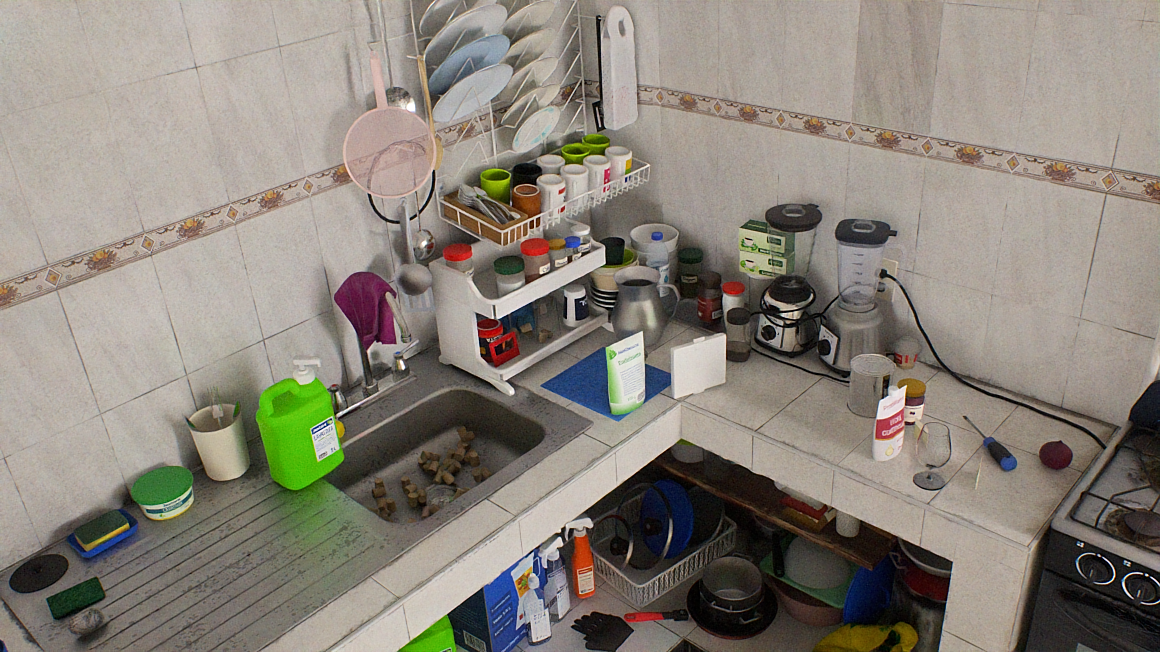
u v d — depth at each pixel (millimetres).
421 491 2397
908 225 2428
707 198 2837
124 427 2177
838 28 2350
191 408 2285
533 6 2561
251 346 2355
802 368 2551
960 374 2491
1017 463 2166
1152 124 1967
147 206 2068
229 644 1843
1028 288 2280
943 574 2659
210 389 2307
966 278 2377
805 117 2509
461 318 2540
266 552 2062
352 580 1968
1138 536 1861
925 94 2266
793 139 2559
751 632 2803
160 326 2169
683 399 2469
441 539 2065
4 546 2058
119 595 1972
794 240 2665
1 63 1792
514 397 2518
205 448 2228
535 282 2511
